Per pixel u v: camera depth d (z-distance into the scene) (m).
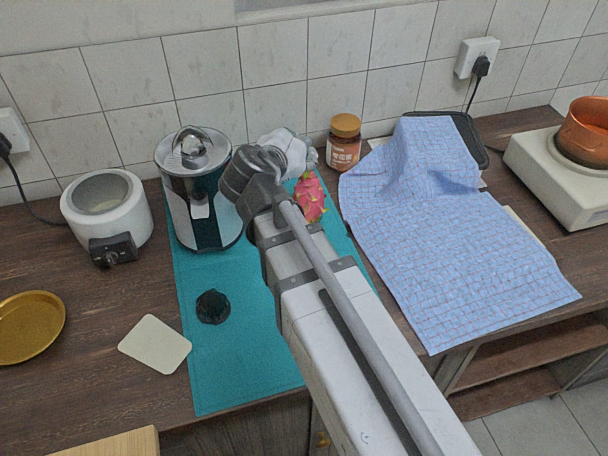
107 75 0.903
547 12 1.100
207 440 0.894
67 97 0.912
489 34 1.097
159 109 0.989
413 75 1.120
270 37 0.944
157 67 0.921
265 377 0.778
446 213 1.007
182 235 0.918
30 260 0.944
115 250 0.894
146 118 0.996
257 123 1.089
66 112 0.934
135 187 0.915
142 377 0.778
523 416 1.520
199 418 0.733
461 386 1.149
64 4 0.799
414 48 1.064
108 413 0.738
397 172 1.061
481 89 1.219
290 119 1.109
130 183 0.917
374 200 1.060
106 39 0.861
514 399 1.468
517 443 1.464
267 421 0.937
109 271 0.926
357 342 0.410
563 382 1.475
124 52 0.881
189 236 0.907
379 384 0.404
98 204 0.983
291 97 1.064
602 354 1.303
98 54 0.869
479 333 0.832
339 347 0.431
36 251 0.960
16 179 0.951
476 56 1.091
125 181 0.936
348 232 0.999
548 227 1.011
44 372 0.784
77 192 0.919
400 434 0.376
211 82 0.978
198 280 0.911
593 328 1.260
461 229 0.976
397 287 0.888
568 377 1.447
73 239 0.982
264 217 0.564
